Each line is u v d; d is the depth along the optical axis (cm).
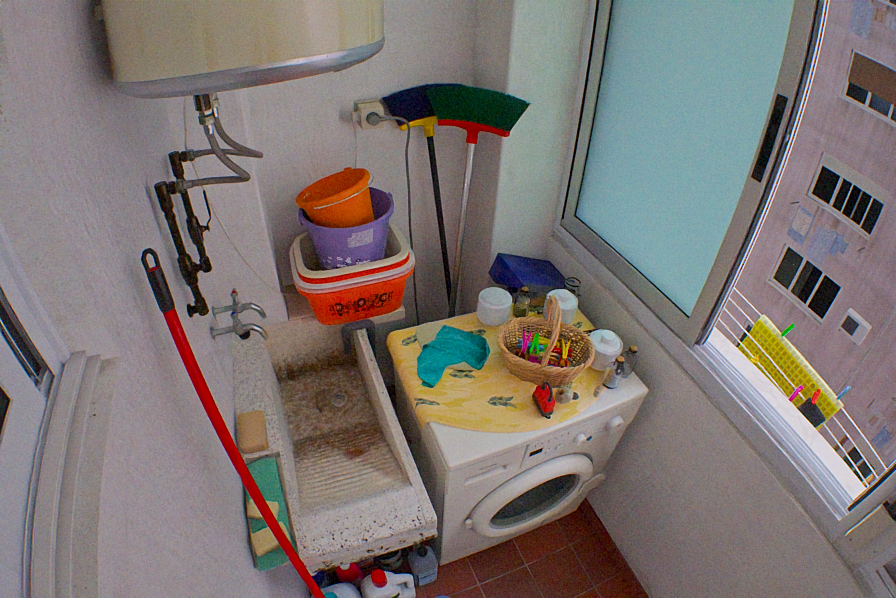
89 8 44.3
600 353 115.2
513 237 153.5
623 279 128.1
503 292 130.2
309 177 136.9
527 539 159.1
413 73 129.2
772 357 114.2
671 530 118.6
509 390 114.3
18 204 33.8
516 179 139.3
